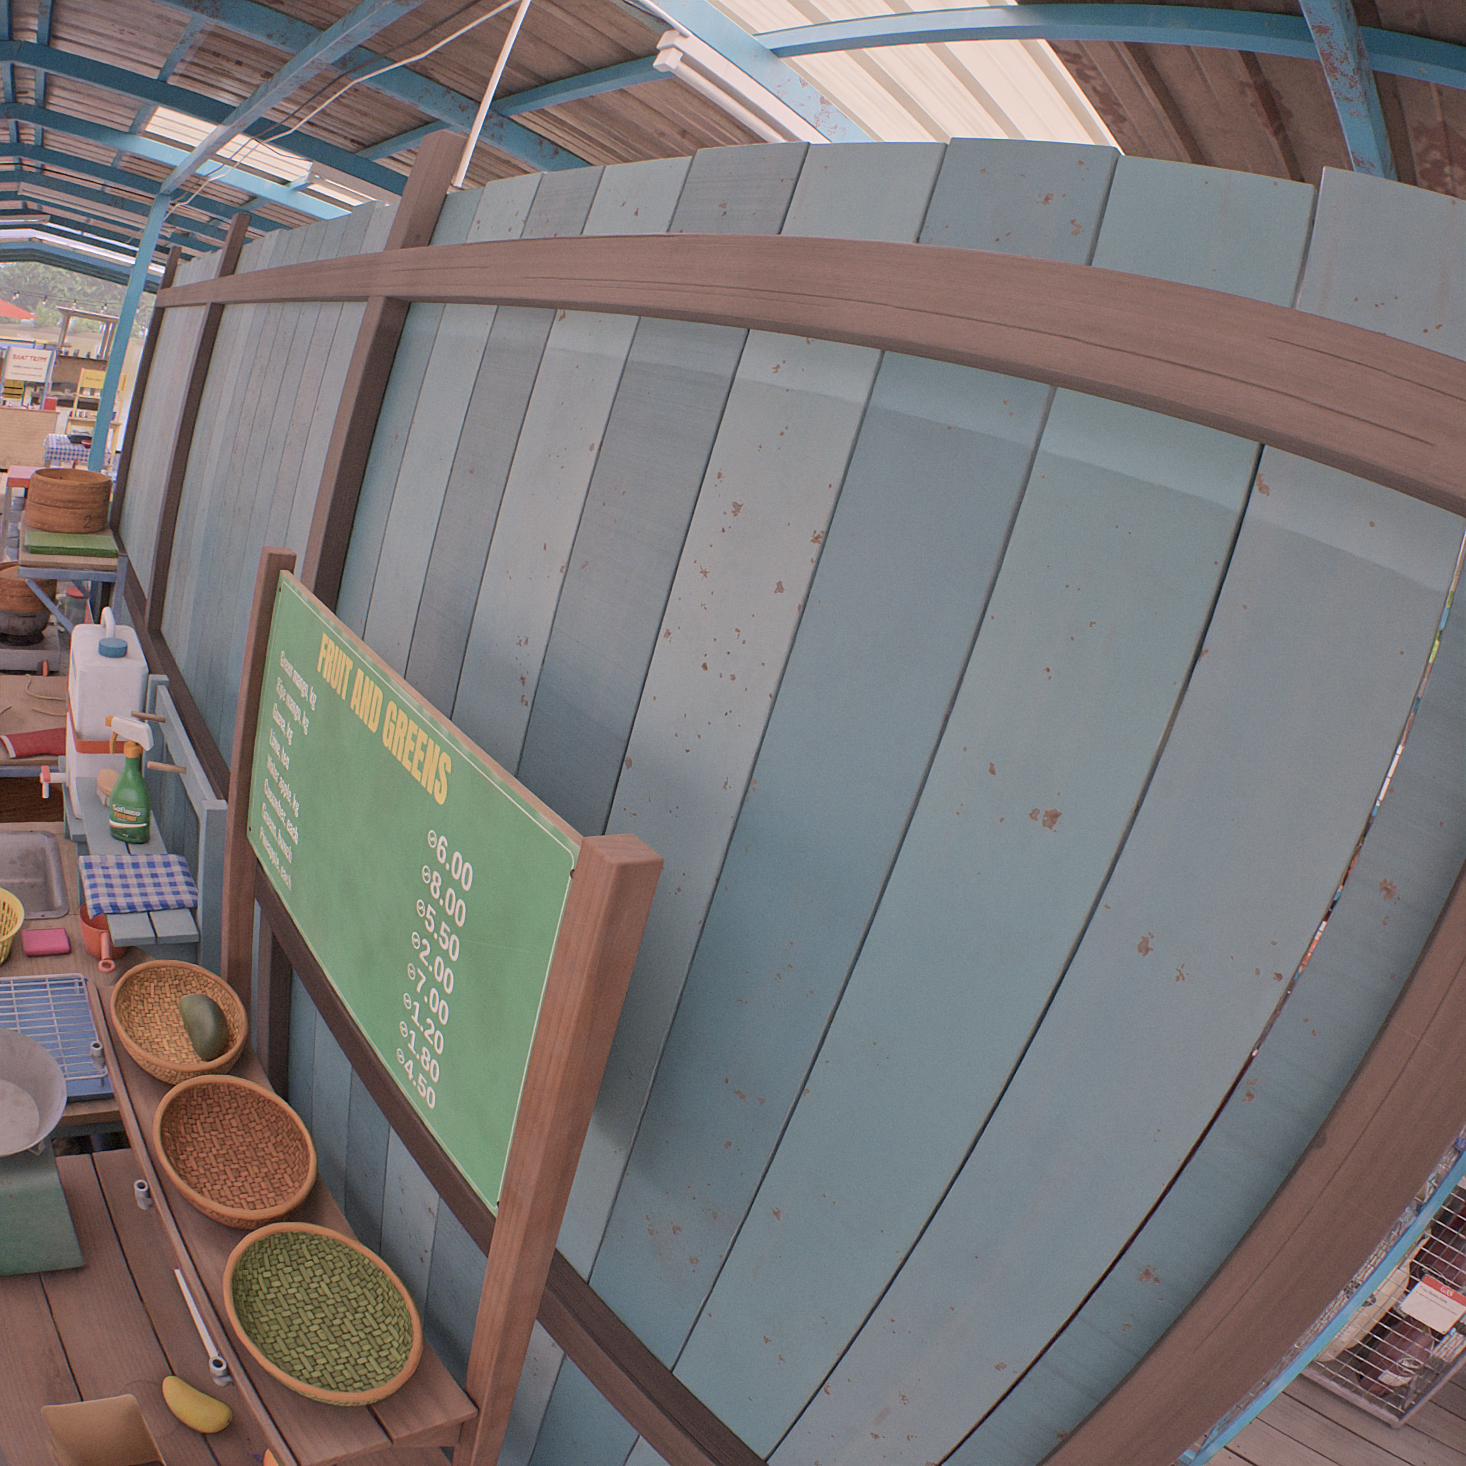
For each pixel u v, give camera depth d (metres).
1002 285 0.506
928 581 0.602
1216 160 1.228
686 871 0.756
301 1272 0.772
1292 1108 0.424
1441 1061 0.334
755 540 0.707
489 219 1.021
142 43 1.826
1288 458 0.435
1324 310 0.410
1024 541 0.553
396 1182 1.189
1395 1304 2.223
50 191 3.831
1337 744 0.421
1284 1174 0.422
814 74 1.519
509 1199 0.629
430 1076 0.746
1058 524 0.537
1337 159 1.024
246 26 1.493
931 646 0.600
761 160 0.704
